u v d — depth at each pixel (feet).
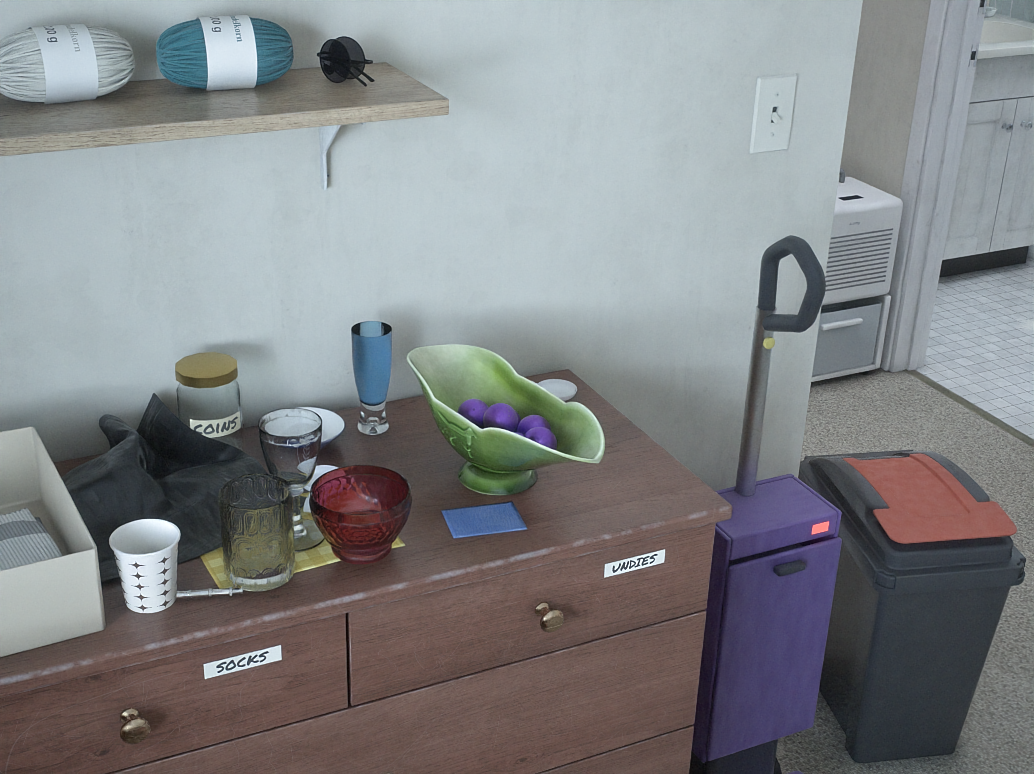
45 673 4.554
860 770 8.375
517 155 6.245
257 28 5.204
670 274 6.900
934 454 8.610
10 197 5.337
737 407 7.464
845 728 8.649
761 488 7.173
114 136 4.766
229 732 5.044
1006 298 15.429
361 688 5.235
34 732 4.681
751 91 6.670
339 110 5.088
